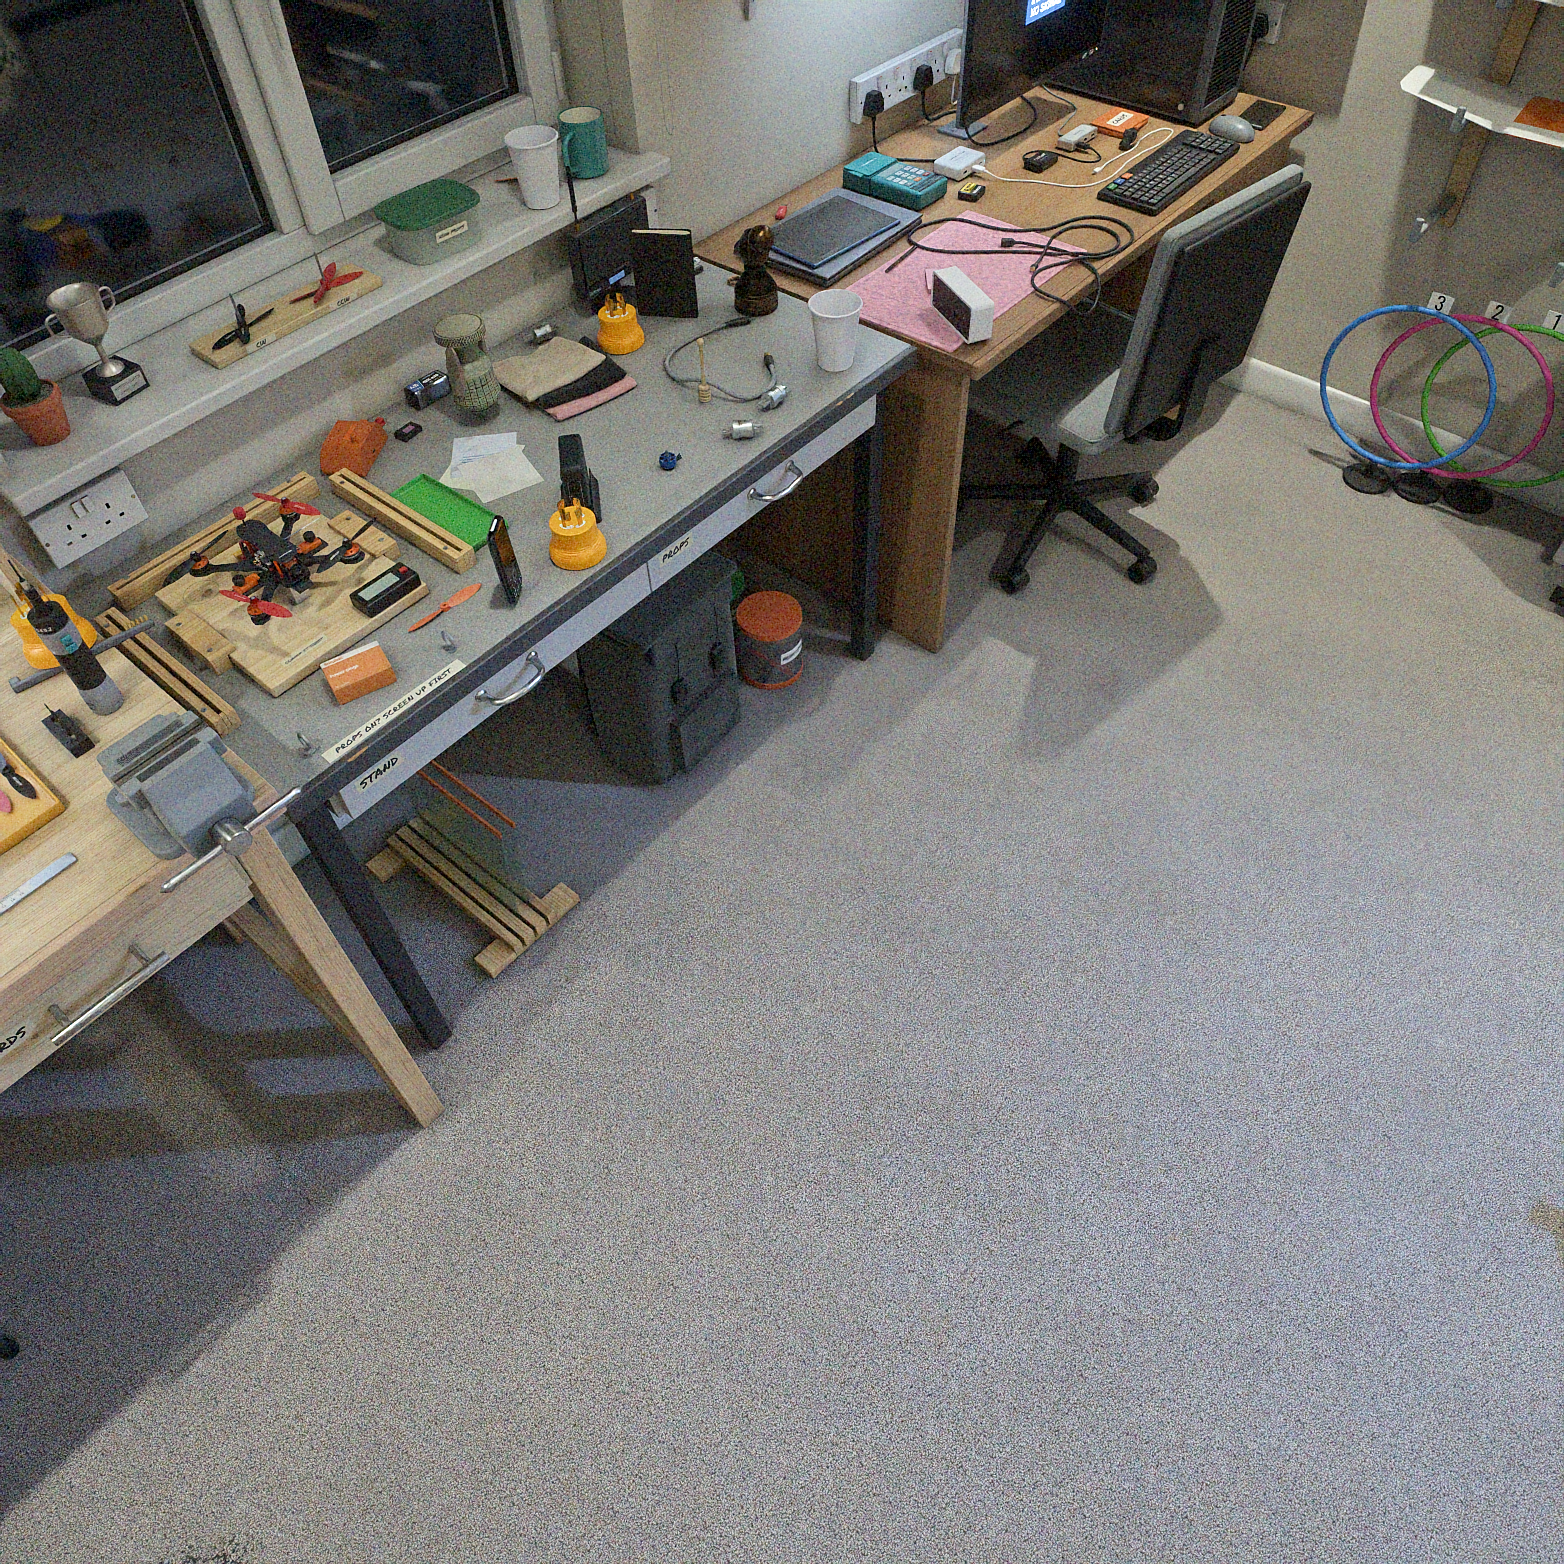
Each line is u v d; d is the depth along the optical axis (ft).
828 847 7.459
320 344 5.663
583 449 5.641
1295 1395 5.383
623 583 5.723
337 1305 5.775
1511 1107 6.223
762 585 9.036
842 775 7.826
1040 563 9.103
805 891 7.254
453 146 6.394
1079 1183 6.057
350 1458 5.337
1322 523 9.319
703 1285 5.794
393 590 5.194
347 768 4.755
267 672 4.988
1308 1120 6.224
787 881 7.305
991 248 7.359
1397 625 8.567
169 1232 6.022
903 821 7.570
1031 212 7.685
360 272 5.903
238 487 5.890
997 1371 5.501
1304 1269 5.741
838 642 8.618
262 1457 5.345
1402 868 7.220
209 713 4.802
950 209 7.740
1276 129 8.445
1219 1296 5.677
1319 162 8.902
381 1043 5.624
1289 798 7.591
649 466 5.925
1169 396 7.500
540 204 6.376
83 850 3.921
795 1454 5.306
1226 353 7.684
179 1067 6.618
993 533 9.346
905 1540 5.075
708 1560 5.049
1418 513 9.370
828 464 7.988
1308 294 9.608
